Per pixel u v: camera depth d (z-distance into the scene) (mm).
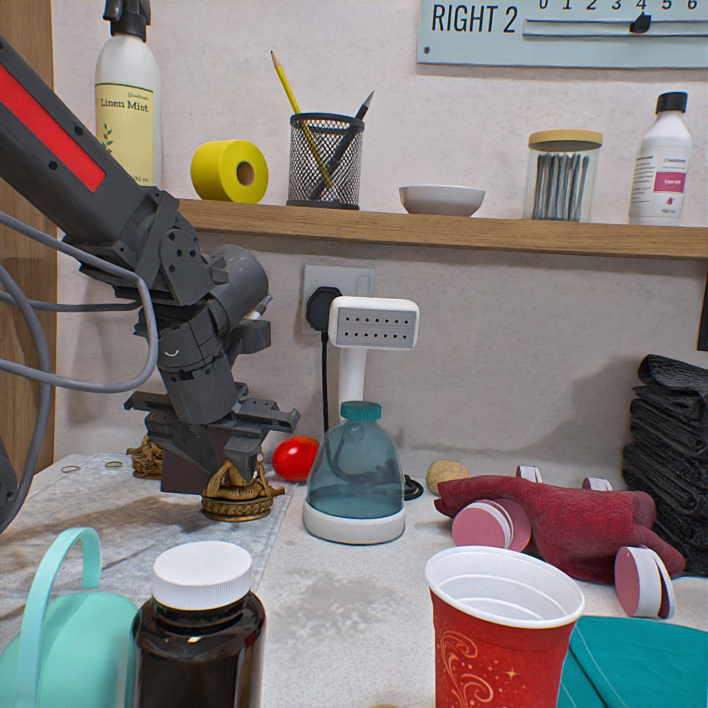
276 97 815
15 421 785
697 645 497
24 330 788
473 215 819
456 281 830
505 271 825
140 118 726
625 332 827
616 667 470
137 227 495
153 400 637
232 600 326
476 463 855
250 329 636
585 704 432
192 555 346
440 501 696
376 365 847
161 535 637
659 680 463
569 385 838
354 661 468
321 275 805
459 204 707
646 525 651
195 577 324
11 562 578
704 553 642
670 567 625
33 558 585
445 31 788
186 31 811
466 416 849
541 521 605
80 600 381
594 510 583
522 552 661
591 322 828
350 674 454
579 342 831
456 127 809
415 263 829
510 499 647
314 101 813
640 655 484
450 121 808
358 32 802
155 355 444
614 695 439
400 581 583
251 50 810
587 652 480
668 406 688
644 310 823
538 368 837
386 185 820
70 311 493
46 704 338
